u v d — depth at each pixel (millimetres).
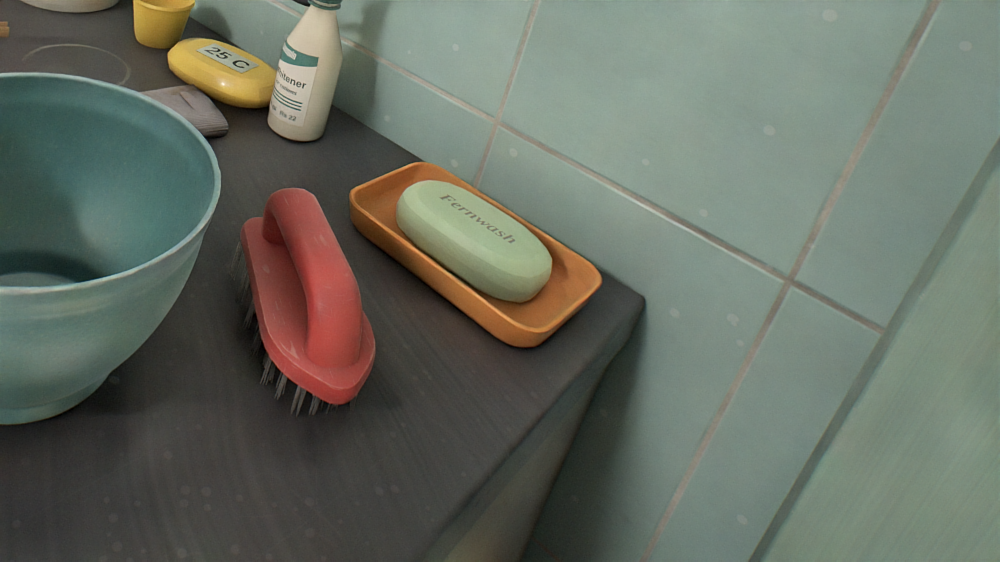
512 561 576
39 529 303
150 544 307
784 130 454
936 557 305
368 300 462
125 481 328
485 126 589
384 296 468
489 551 481
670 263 508
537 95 557
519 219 536
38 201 425
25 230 421
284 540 319
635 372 533
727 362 491
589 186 539
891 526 313
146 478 331
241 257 475
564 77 542
